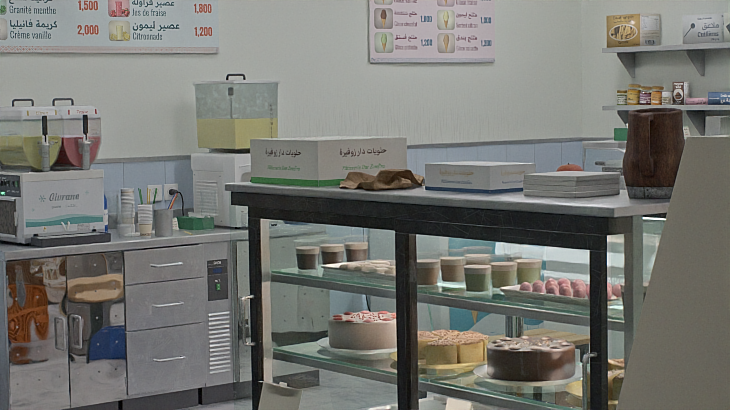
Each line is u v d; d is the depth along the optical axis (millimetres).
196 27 8129
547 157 9866
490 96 9524
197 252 7420
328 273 3811
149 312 7265
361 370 3641
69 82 7691
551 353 3369
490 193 3293
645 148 3000
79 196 7149
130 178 7937
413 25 9080
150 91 7989
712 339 573
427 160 9220
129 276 7188
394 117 9042
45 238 6978
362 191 3440
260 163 3829
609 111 9867
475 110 9450
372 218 3470
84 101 7749
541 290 3280
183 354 7396
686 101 9166
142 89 7958
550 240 3003
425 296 3445
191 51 8116
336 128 8773
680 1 9368
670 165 3025
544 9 9789
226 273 7556
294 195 3635
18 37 7487
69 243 6999
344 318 3906
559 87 9907
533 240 3039
